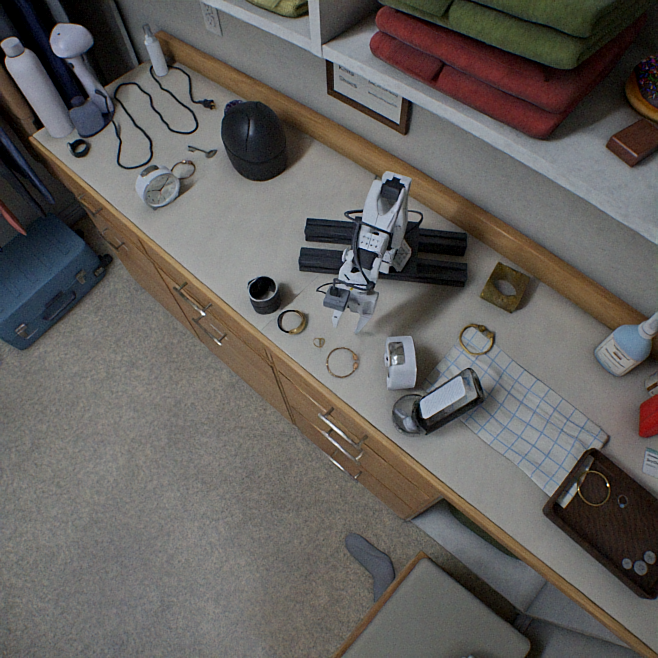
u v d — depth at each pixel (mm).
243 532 1669
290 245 1116
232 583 1591
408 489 1145
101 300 2106
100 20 1596
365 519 1686
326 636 1514
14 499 1714
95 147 1288
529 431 911
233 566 1617
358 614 1544
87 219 2322
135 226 1153
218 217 1158
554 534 827
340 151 1236
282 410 1645
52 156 1279
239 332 1187
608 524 826
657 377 905
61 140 1308
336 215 1153
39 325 1976
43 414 1868
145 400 1894
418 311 1034
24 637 1504
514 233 1039
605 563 779
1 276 1897
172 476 1759
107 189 1212
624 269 906
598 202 492
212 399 1894
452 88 530
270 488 1739
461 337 999
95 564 1614
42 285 1878
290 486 1742
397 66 562
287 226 1141
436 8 461
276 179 1210
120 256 1798
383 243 788
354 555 1623
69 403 1889
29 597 1560
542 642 1274
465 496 862
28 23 1226
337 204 1169
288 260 1097
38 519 1682
